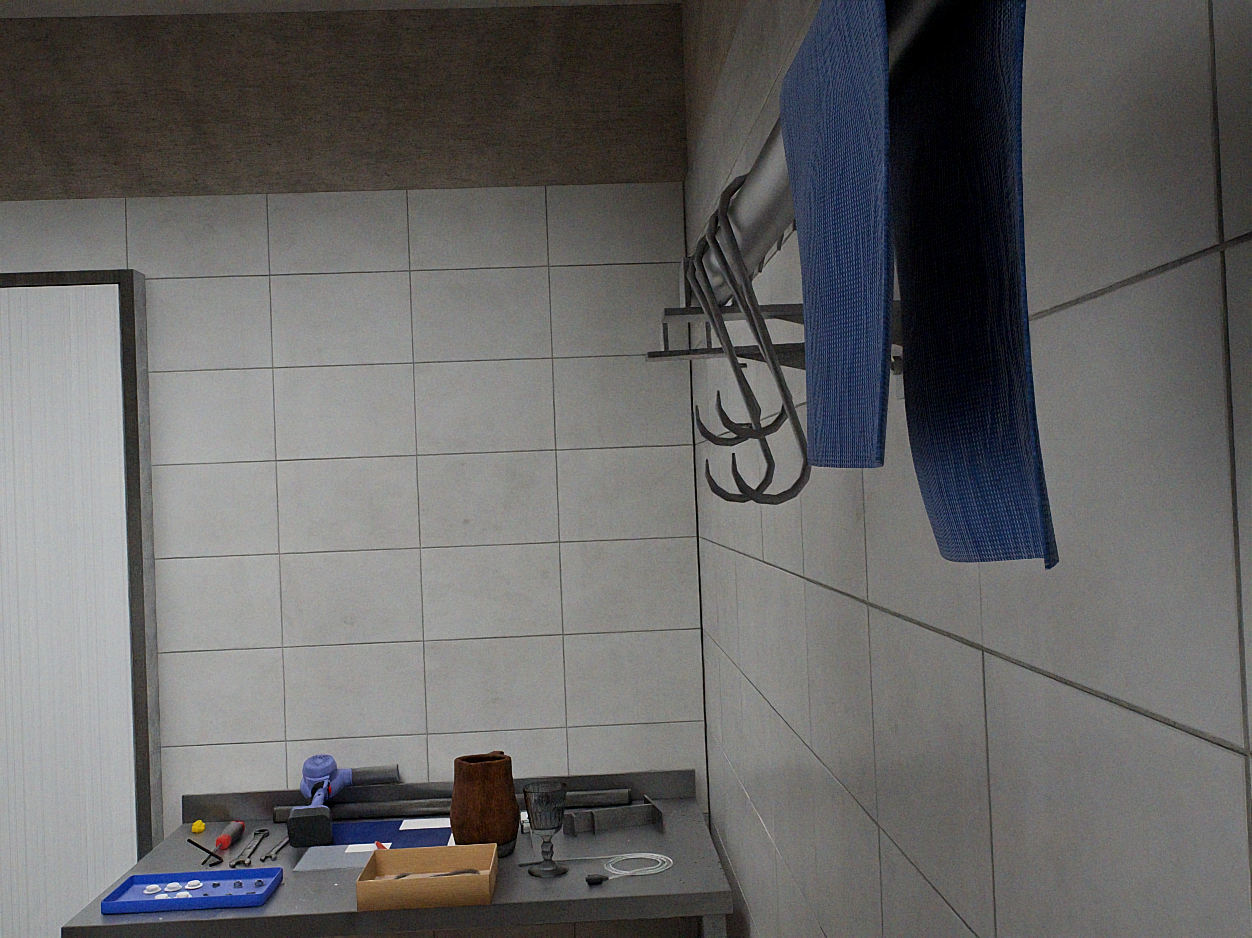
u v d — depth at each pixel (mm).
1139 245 533
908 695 946
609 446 2567
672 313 881
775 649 1595
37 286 2469
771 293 1518
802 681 1407
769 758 1689
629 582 2563
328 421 2542
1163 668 527
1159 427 522
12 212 2522
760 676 1746
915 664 922
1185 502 502
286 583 2532
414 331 2554
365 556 2540
